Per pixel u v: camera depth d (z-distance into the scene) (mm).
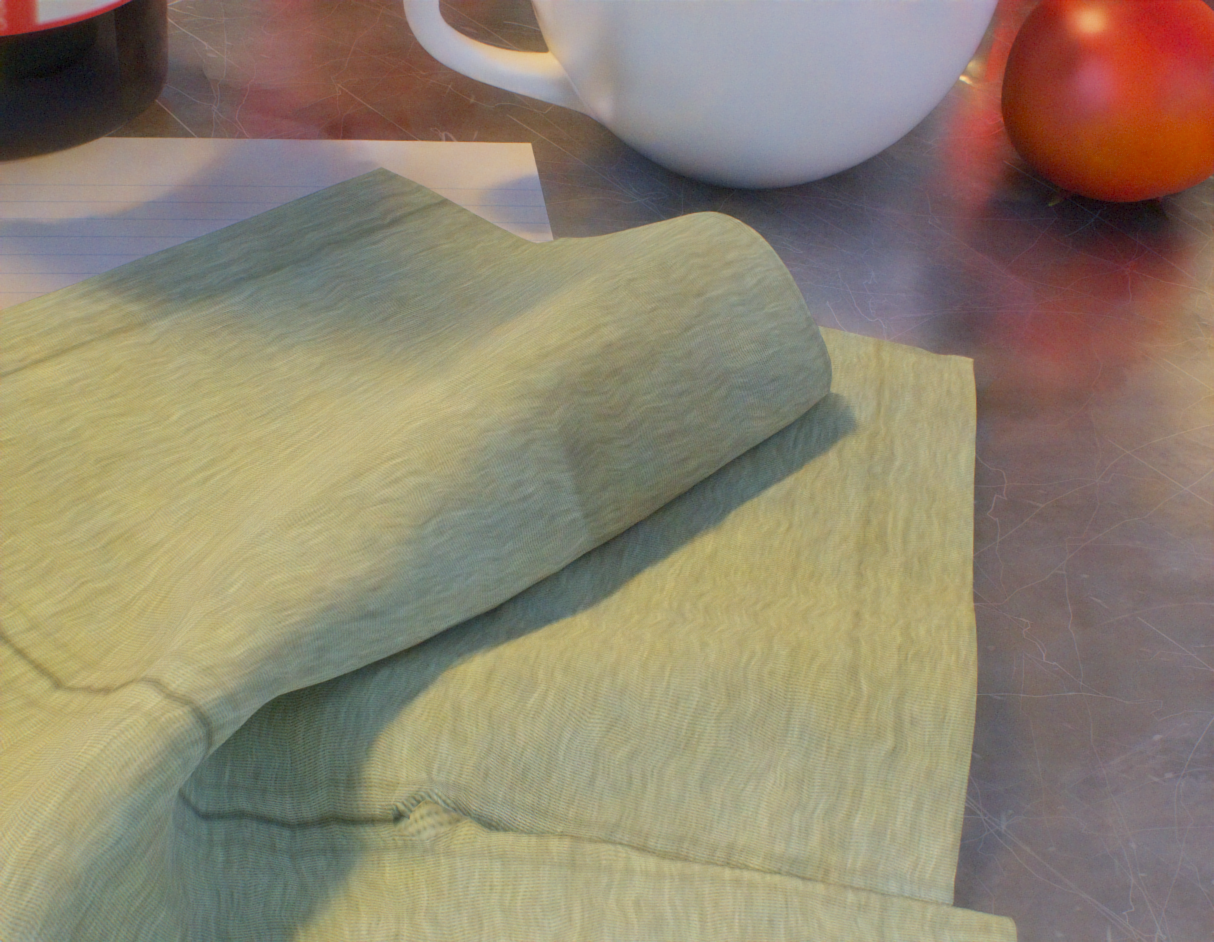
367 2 512
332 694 293
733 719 300
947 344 410
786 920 274
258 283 393
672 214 440
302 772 286
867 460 368
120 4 418
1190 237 458
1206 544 365
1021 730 321
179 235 413
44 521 330
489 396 324
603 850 280
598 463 332
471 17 511
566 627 318
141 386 362
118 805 252
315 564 288
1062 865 298
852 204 453
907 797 296
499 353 336
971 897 292
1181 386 407
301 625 279
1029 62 449
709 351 354
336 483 305
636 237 383
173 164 436
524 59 435
